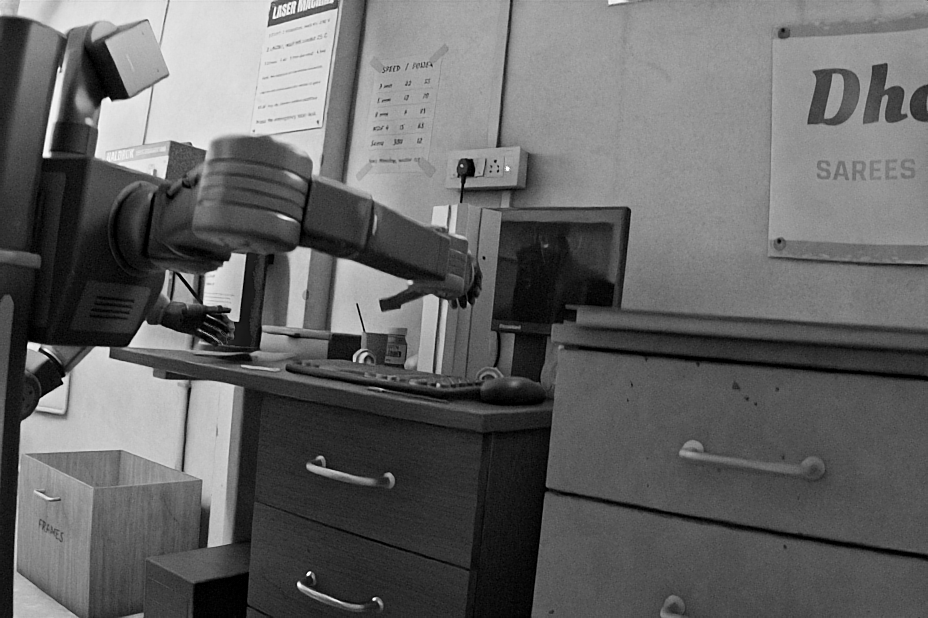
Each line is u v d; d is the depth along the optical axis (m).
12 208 0.779
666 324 0.690
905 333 0.580
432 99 1.765
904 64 1.171
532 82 1.612
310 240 0.672
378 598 0.978
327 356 1.541
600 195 1.495
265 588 1.107
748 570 0.643
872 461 0.594
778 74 1.306
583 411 0.753
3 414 0.768
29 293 0.799
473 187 1.626
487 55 1.688
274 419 1.126
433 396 1.028
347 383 1.127
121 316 0.935
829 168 1.240
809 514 0.619
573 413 0.759
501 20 1.664
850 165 1.219
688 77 1.411
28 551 1.951
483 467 0.919
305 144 1.883
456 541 0.920
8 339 0.771
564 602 0.741
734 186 1.342
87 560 1.754
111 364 2.463
